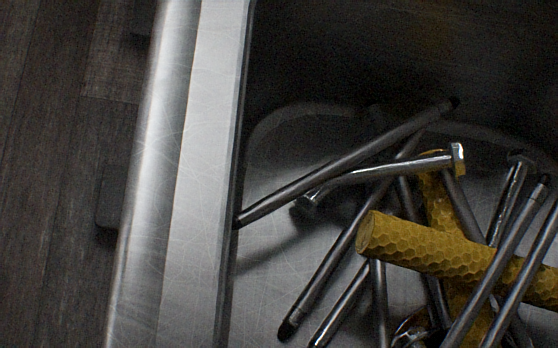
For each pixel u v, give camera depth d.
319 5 0.434
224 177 0.335
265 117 0.489
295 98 0.495
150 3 1.362
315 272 0.447
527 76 0.473
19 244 1.204
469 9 0.433
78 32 1.366
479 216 0.492
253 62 0.430
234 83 0.353
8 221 1.215
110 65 1.352
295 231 0.466
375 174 0.450
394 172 0.449
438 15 0.438
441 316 0.455
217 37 0.361
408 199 0.469
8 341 1.145
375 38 0.456
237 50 0.360
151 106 0.340
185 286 0.314
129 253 0.313
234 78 0.354
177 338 0.305
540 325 0.471
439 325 0.459
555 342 0.469
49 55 1.338
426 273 0.420
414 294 0.465
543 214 0.502
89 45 1.360
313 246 0.465
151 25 1.345
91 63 1.347
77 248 1.219
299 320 0.438
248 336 0.437
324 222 0.472
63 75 1.329
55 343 1.157
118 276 0.309
